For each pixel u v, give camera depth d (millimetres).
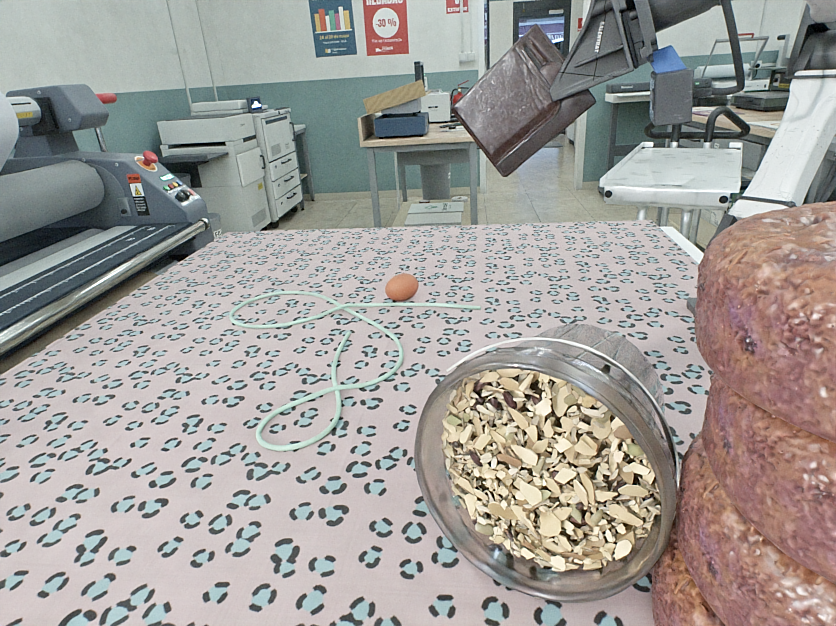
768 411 222
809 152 612
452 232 1222
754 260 228
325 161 5707
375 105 2996
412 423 565
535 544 377
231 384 660
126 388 666
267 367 694
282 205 4828
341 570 402
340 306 841
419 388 627
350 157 5670
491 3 9236
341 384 645
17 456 553
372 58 5259
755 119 2768
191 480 503
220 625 366
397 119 3085
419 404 596
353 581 392
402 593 381
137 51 4016
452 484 411
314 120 5543
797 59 646
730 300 232
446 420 400
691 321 743
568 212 4774
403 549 416
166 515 464
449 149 3339
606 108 5286
